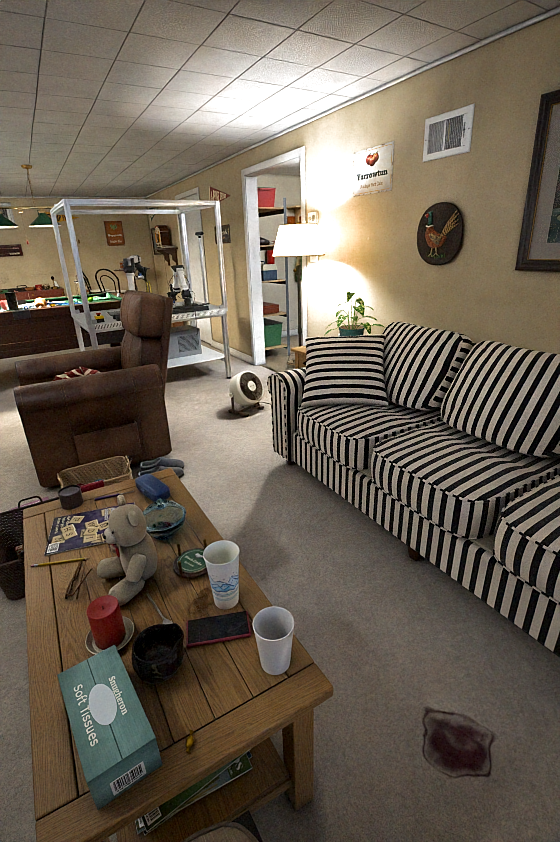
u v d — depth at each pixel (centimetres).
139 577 106.3
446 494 151.1
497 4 164.4
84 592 112.4
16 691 132.0
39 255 671.2
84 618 104.2
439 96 221.7
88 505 151.6
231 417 343.4
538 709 120.9
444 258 239.7
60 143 349.9
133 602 108.6
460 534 151.4
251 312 467.4
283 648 85.1
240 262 466.8
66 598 109.1
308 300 369.9
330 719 121.4
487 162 208.0
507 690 126.8
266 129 338.7
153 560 111.6
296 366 307.1
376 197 276.2
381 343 236.7
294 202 579.1
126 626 100.9
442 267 244.8
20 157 390.2
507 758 109.6
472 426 184.1
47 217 444.8
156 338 272.1
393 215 267.4
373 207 280.5
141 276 399.5
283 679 87.7
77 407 238.8
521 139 191.8
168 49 194.5
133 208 719.1
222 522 212.5
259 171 394.4
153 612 105.4
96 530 137.0
